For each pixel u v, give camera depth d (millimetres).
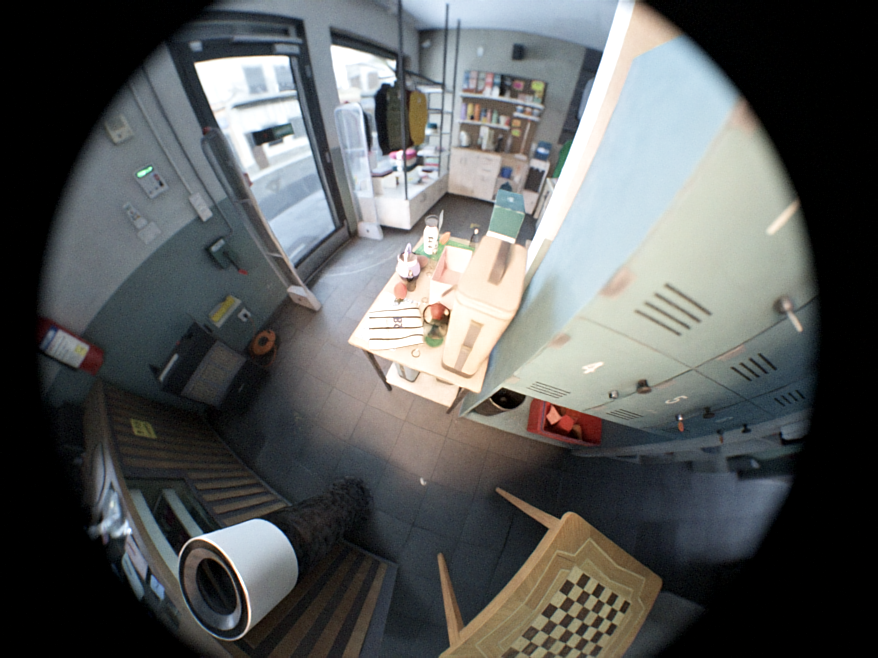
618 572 259
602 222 211
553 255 404
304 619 225
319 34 568
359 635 239
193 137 453
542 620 222
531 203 2777
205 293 931
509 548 781
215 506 441
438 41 1295
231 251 984
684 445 386
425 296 800
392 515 902
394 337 685
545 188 2444
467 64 1512
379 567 619
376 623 306
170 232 586
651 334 199
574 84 1255
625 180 155
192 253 762
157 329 651
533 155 2347
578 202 300
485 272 354
